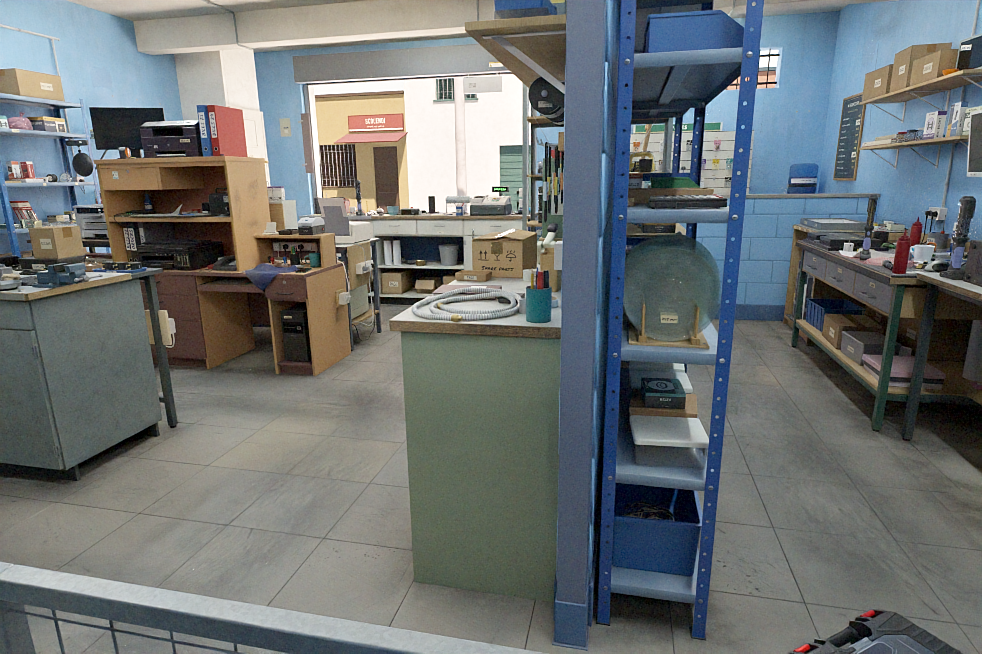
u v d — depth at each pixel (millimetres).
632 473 1574
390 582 1893
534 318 1605
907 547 2028
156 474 2617
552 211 2325
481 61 6627
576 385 1436
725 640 1636
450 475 1765
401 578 1912
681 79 1584
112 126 3984
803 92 6096
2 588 414
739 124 1304
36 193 4952
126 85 5792
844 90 5636
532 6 1468
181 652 1624
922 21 4178
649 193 1737
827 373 3798
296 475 2592
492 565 1810
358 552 2048
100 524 2239
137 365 2847
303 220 3935
